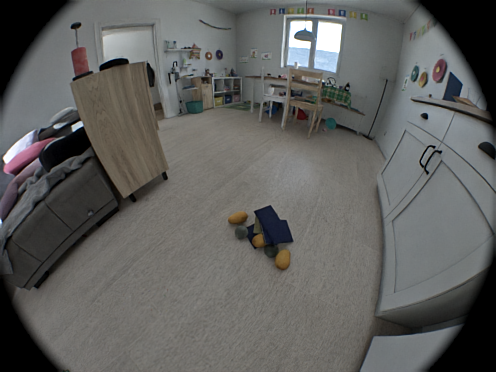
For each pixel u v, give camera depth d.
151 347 0.278
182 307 0.438
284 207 0.854
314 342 0.321
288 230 0.706
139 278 0.498
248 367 0.268
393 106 1.398
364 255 0.582
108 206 0.675
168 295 0.467
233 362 0.283
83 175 0.473
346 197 0.920
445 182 0.208
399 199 0.541
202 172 1.105
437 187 0.254
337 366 0.211
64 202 0.397
